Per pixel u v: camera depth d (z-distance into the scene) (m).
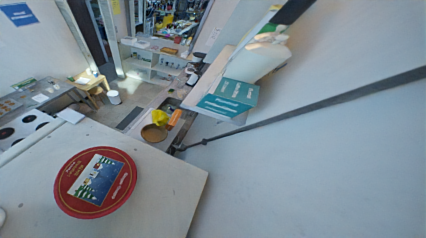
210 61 0.867
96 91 2.070
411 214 0.086
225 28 0.667
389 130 0.119
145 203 0.263
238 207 0.204
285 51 0.263
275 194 0.169
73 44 1.637
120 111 2.344
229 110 0.324
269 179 0.189
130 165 0.249
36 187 0.277
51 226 0.236
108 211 0.201
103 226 0.238
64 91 1.428
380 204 0.099
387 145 0.114
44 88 1.455
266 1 0.525
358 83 0.168
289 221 0.139
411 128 0.109
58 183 0.226
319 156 0.153
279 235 0.139
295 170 0.166
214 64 0.559
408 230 0.084
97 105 2.431
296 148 0.184
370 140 0.125
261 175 0.205
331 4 0.363
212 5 1.470
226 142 0.376
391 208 0.094
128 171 0.242
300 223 0.130
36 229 0.233
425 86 0.117
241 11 0.584
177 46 2.205
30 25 1.195
